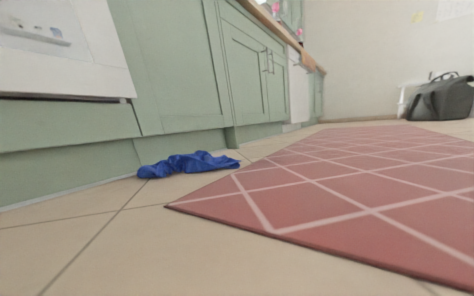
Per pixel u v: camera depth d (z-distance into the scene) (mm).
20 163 379
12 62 295
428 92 1446
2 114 316
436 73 1884
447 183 304
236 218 252
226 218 255
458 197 256
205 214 271
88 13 369
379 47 2165
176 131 614
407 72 2119
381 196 279
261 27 1032
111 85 412
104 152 502
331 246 183
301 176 405
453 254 160
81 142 408
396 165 424
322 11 2315
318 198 291
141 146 585
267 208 273
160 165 542
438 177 333
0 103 314
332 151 645
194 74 669
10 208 371
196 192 364
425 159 451
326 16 2313
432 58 1981
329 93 2605
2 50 286
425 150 542
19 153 377
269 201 296
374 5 2061
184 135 722
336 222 223
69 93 355
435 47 1942
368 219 223
